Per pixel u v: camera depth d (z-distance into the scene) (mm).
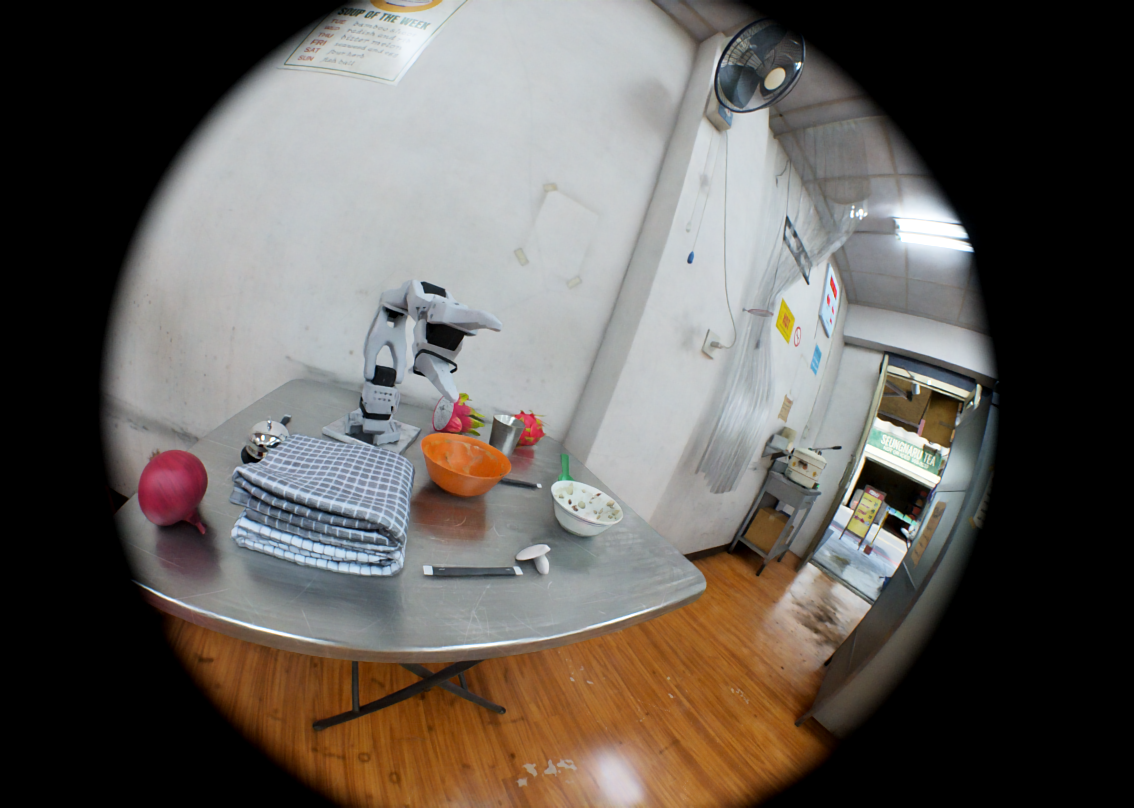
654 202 821
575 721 587
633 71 625
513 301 777
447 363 274
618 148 729
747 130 732
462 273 698
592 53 554
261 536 164
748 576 1728
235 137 276
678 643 1008
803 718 478
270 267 476
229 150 284
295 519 175
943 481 554
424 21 336
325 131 405
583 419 927
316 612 151
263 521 163
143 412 343
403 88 436
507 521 397
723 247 844
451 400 237
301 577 171
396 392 414
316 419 434
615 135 708
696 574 396
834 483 2173
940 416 1293
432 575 250
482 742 456
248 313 481
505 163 633
